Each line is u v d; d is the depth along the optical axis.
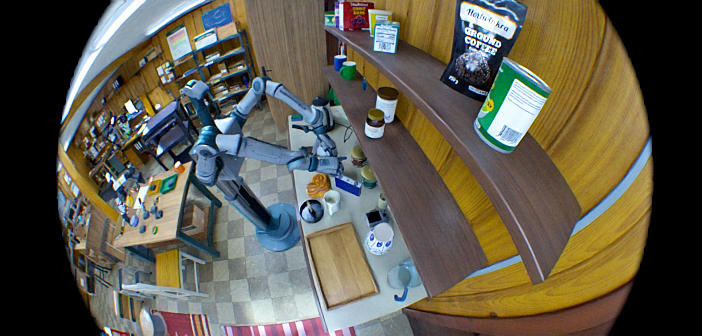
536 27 0.128
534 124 0.221
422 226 0.465
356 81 0.962
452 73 0.272
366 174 0.950
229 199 1.069
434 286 0.368
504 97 0.152
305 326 1.194
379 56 0.380
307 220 0.853
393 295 0.678
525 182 0.165
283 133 2.624
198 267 1.369
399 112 0.736
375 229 0.664
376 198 0.971
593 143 0.101
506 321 0.281
